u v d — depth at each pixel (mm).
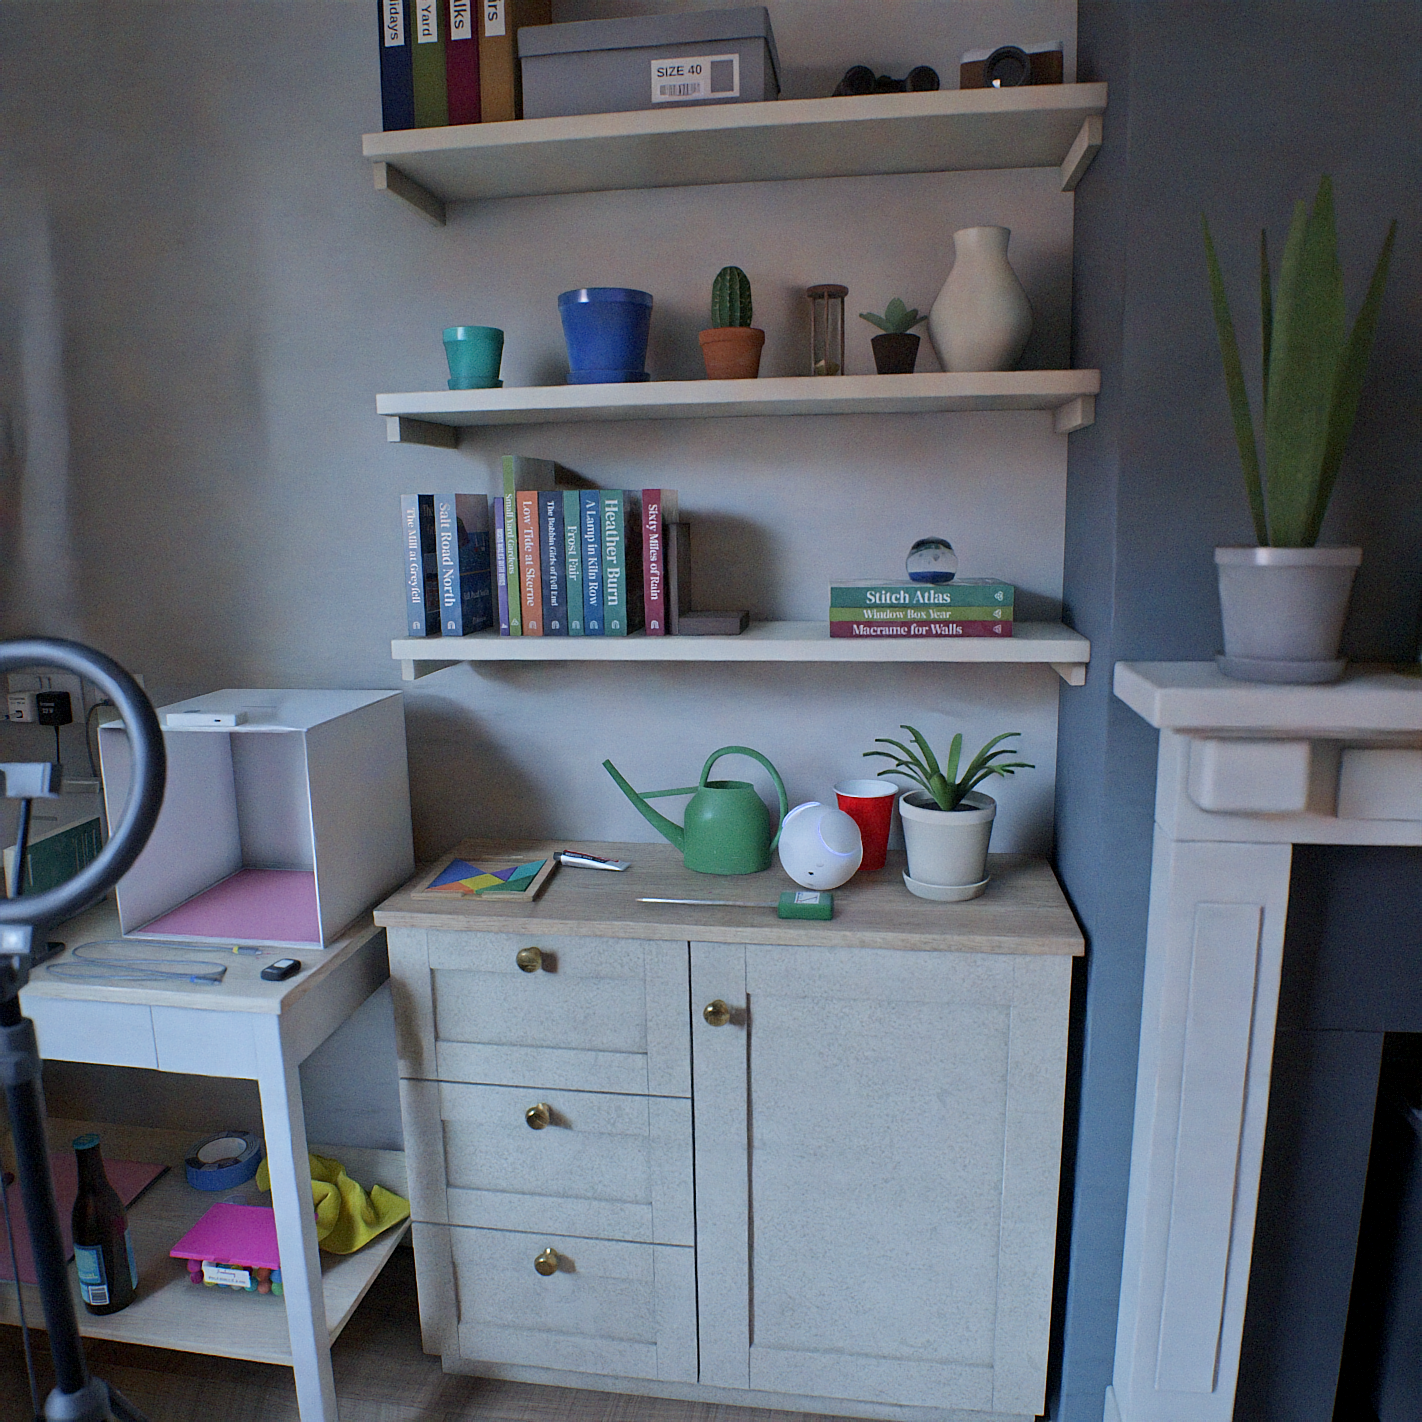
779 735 1700
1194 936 1219
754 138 1371
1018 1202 1407
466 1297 1571
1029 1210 1407
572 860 1619
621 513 1472
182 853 1608
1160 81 1151
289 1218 1357
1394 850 1236
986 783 1665
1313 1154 1313
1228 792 1127
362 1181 1790
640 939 1421
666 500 1497
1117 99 1214
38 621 1861
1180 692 1069
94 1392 1031
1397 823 1168
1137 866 1305
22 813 989
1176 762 1196
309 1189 1379
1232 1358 1307
